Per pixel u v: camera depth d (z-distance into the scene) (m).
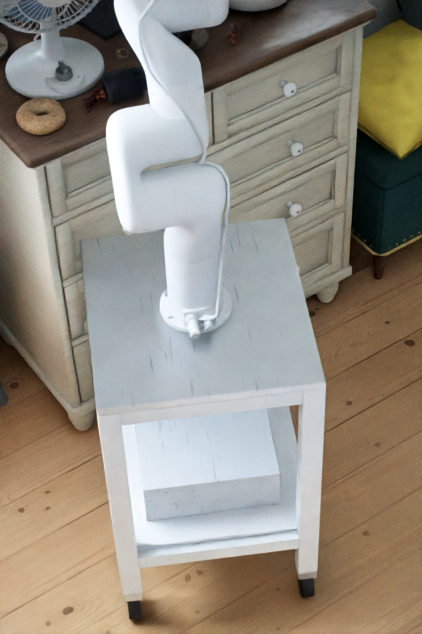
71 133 2.472
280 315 2.400
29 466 3.019
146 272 2.482
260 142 2.782
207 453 2.625
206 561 2.839
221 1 2.117
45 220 2.565
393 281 3.369
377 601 2.763
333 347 3.228
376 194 3.145
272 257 2.498
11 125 2.492
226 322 2.392
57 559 2.853
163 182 2.174
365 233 3.266
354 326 3.272
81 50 2.597
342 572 2.811
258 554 2.847
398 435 3.046
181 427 2.670
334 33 2.676
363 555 2.837
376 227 3.212
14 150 2.458
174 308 2.377
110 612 2.764
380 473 2.977
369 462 2.998
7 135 2.473
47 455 3.038
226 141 2.723
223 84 2.587
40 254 2.668
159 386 2.298
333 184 3.014
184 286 2.317
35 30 2.470
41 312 2.842
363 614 2.744
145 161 2.143
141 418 2.301
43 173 2.489
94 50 2.611
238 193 2.842
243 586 2.796
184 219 2.196
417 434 3.046
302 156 2.888
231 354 2.341
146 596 2.787
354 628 2.723
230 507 2.646
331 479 2.970
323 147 2.909
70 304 2.753
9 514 2.934
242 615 2.751
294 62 2.694
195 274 2.292
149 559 2.609
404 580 2.794
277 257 2.498
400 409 3.096
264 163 2.843
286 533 2.631
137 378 2.311
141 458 2.622
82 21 2.689
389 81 3.112
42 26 2.429
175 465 2.608
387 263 3.412
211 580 2.808
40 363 3.027
